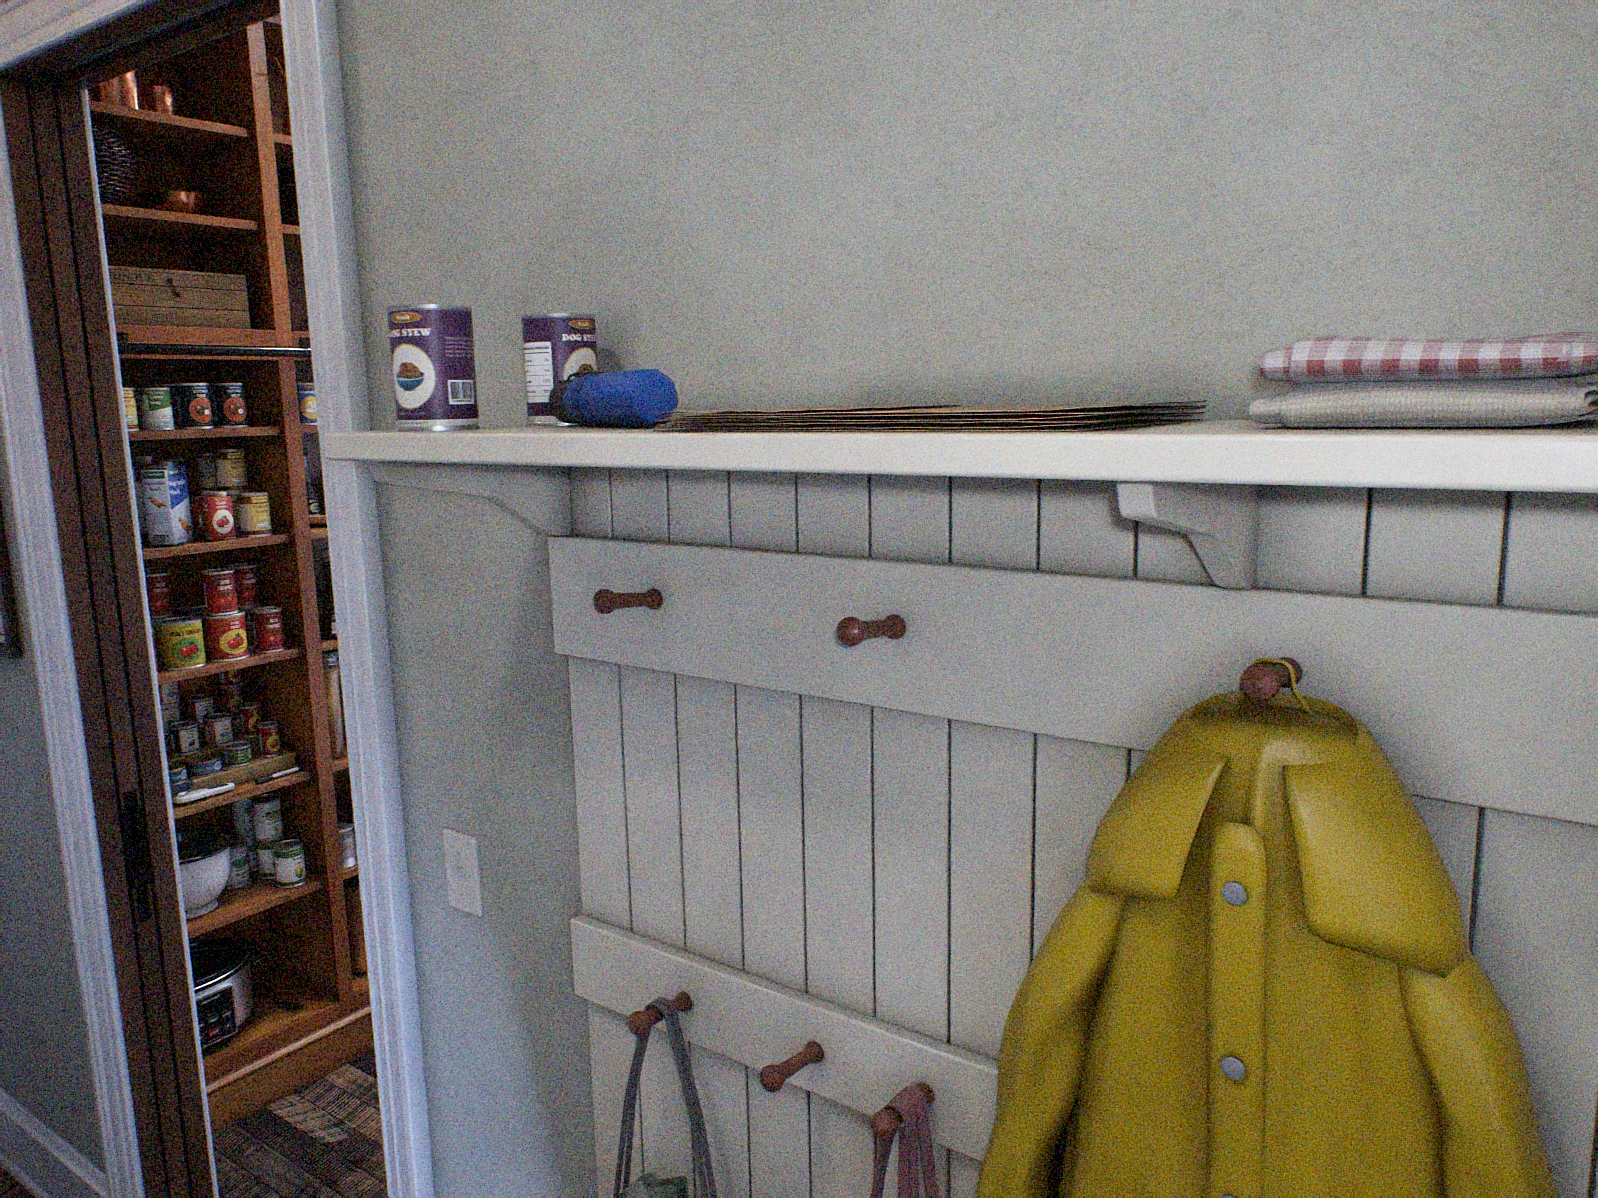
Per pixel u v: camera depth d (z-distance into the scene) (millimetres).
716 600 1179
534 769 1446
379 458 1037
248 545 2960
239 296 2916
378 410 1525
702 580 1186
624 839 1345
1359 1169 814
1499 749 782
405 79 1393
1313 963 804
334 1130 2979
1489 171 764
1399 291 805
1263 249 853
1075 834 1000
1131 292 916
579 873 1424
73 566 2198
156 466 2840
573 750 1375
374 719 1587
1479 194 769
